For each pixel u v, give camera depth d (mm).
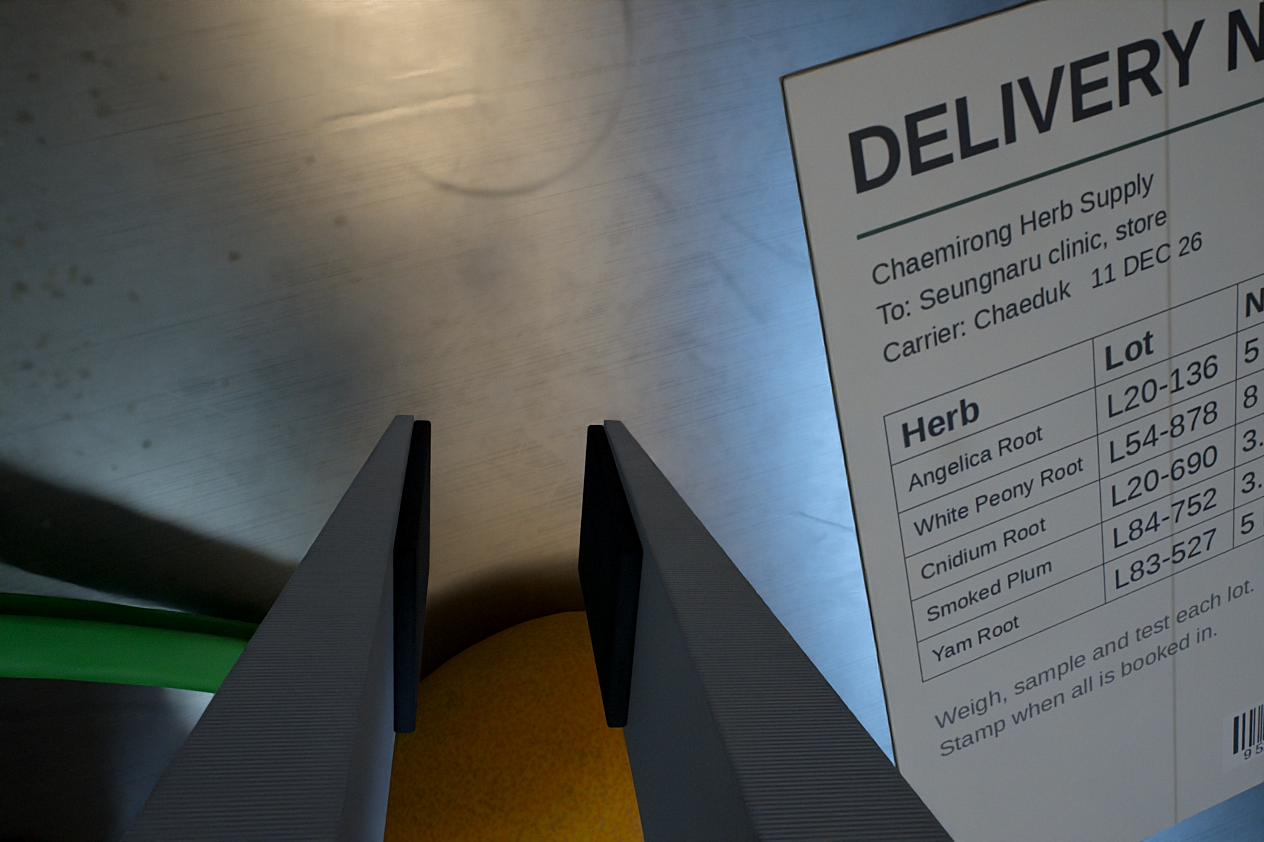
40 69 190
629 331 244
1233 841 391
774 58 231
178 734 246
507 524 252
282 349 221
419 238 222
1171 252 281
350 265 219
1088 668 330
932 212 255
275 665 67
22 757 236
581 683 216
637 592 94
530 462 248
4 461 213
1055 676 327
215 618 232
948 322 268
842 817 57
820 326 259
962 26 240
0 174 194
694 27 223
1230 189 280
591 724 210
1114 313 283
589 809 205
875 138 243
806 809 58
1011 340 276
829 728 66
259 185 208
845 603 293
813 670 72
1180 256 283
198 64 198
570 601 265
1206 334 295
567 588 264
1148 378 295
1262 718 367
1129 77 258
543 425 246
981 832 343
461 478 244
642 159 230
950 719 320
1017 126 253
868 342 263
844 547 286
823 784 60
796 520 277
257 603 240
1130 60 256
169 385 217
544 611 264
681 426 257
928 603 300
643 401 251
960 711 320
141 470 221
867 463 276
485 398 239
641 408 252
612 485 106
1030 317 275
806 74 233
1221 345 298
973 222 259
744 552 276
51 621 204
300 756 59
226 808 54
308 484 234
